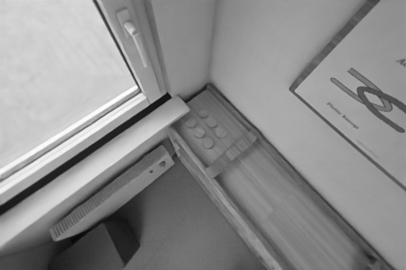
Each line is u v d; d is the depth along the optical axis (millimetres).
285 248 708
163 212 1567
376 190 521
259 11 472
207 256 1458
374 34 307
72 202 982
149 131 796
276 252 703
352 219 691
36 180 666
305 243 717
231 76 764
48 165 648
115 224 1286
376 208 562
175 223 1538
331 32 370
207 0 549
